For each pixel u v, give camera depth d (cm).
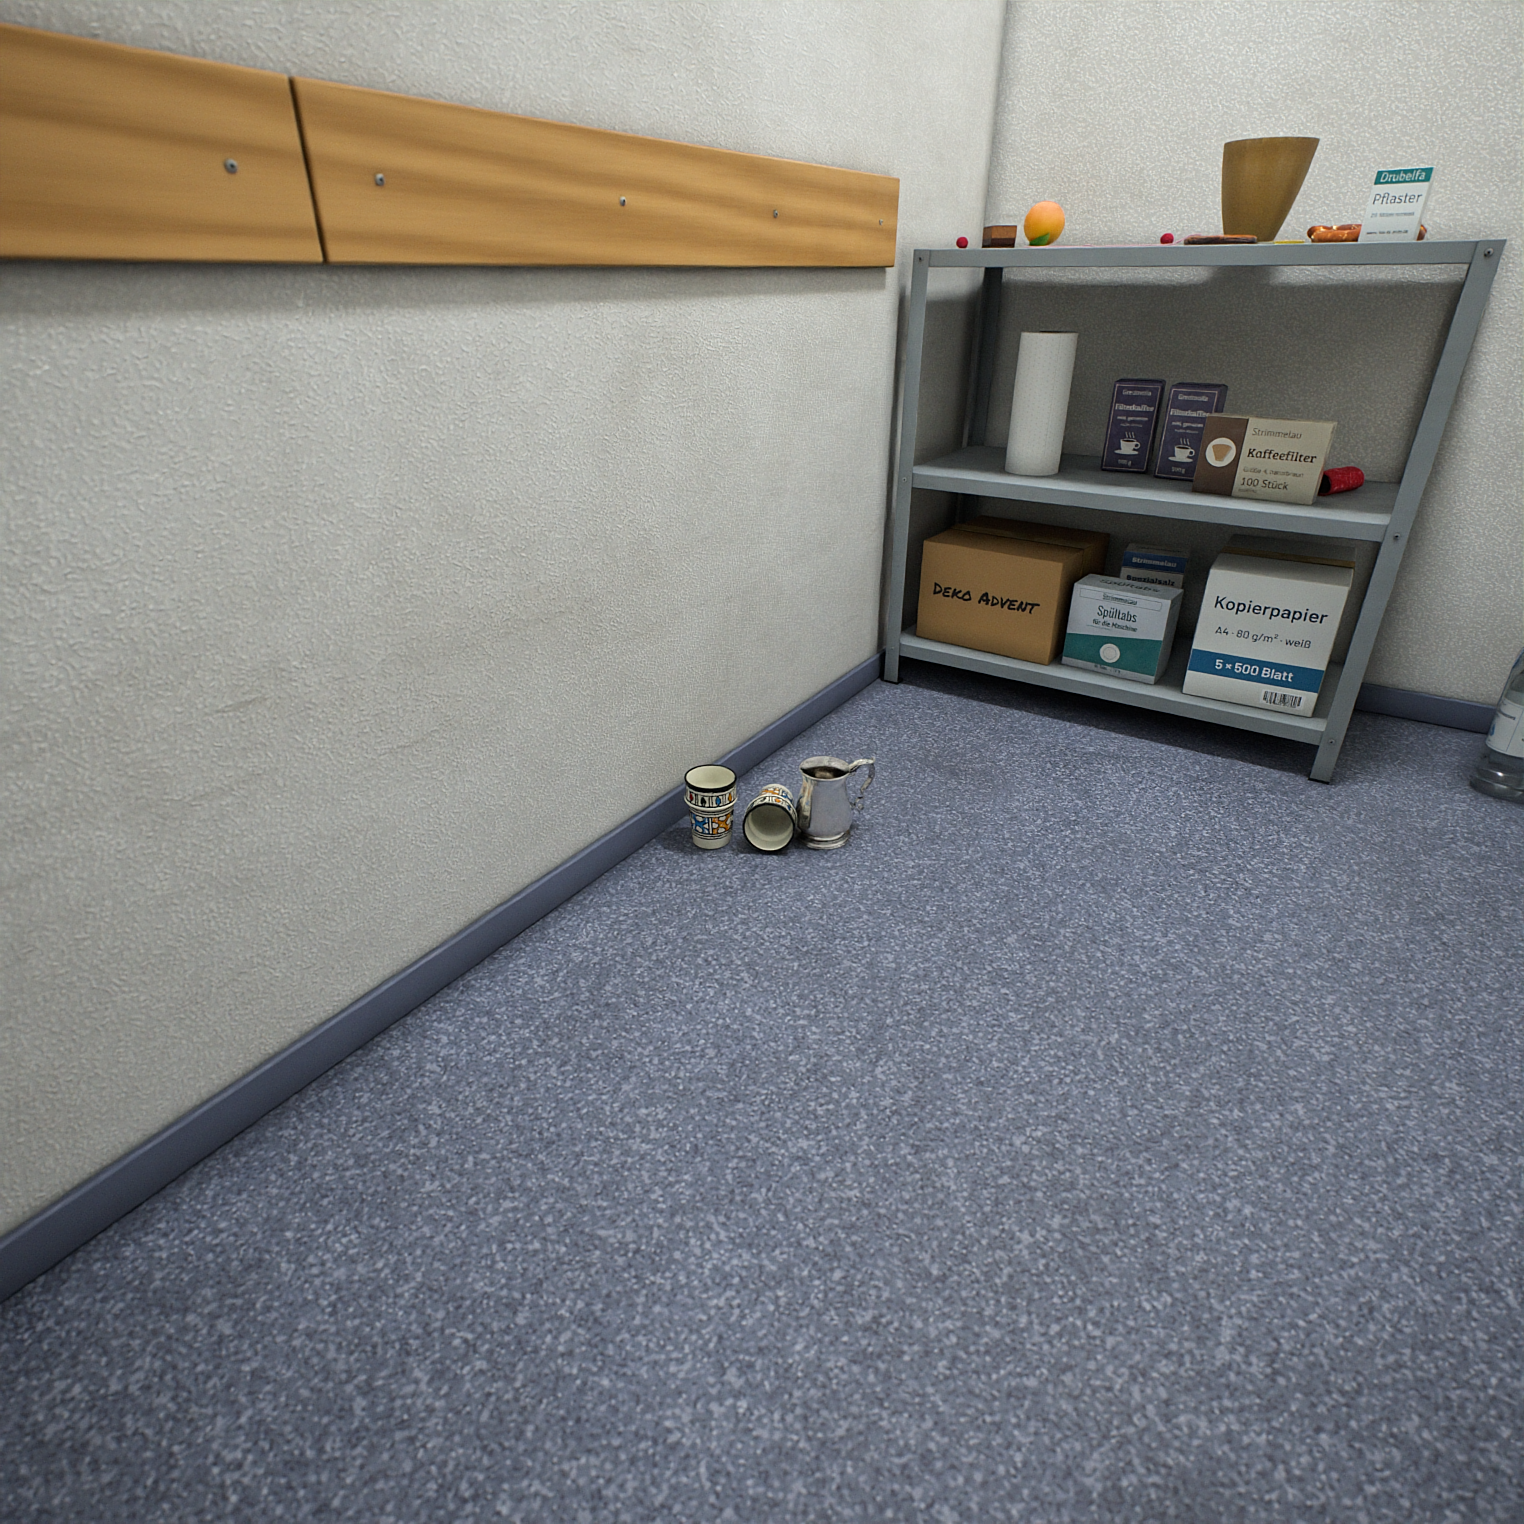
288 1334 84.8
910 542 218.3
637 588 139.4
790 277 152.3
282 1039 107.0
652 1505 73.2
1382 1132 104.9
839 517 186.4
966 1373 81.9
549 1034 117.5
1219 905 141.7
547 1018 120.0
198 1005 97.3
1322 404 188.1
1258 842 157.3
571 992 124.3
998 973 127.8
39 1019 84.9
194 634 87.5
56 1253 90.5
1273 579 170.9
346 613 100.1
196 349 81.8
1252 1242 93.0
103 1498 74.0
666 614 146.9
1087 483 184.9
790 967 128.8
